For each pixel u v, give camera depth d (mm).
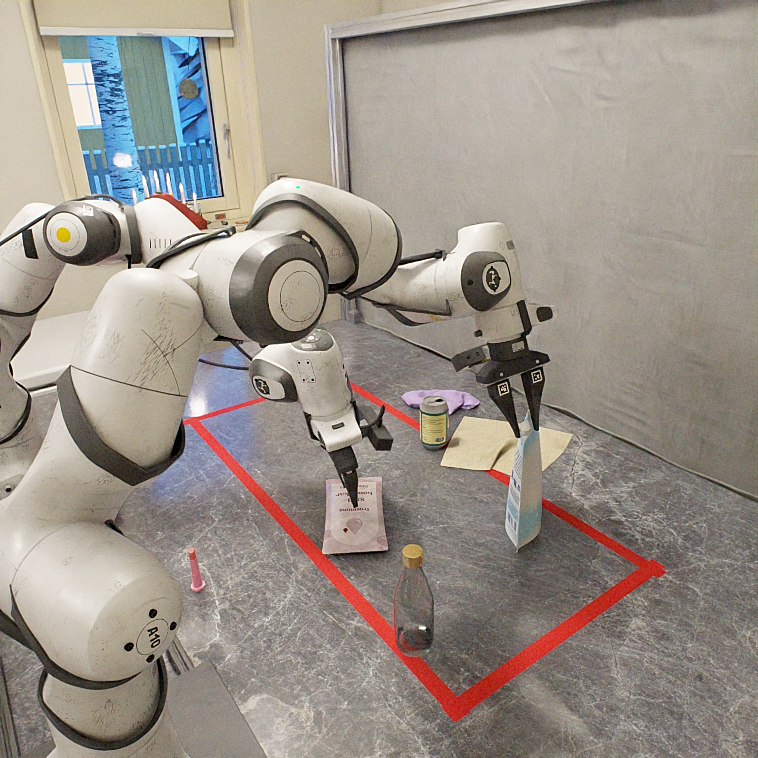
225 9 2508
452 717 863
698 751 808
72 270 2434
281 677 932
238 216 2893
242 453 1510
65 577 540
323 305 641
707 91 1151
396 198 1985
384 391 1788
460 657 953
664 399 1388
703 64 1146
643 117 1259
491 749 820
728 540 1170
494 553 1160
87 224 1022
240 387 1845
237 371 1950
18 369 1913
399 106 1855
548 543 1180
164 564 1164
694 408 1329
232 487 1382
